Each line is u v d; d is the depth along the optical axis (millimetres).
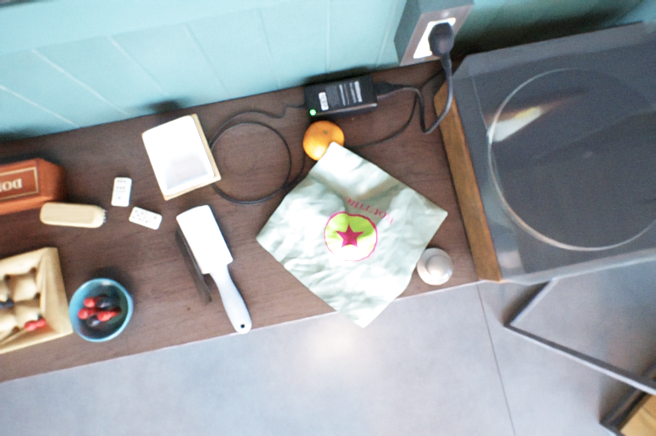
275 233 562
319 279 557
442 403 1355
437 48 430
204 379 1359
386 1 432
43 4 327
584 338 1387
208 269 511
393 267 532
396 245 542
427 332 1386
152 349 546
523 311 1372
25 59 404
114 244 565
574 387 1365
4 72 418
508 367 1372
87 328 530
